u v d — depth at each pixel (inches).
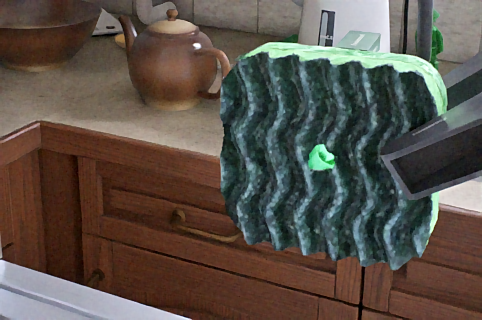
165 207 50.06
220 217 48.60
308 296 47.61
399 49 65.37
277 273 48.02
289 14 68.28
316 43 52.20
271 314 49.11
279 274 47.98
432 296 44.78
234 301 49.96
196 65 51.68
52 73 59.36
